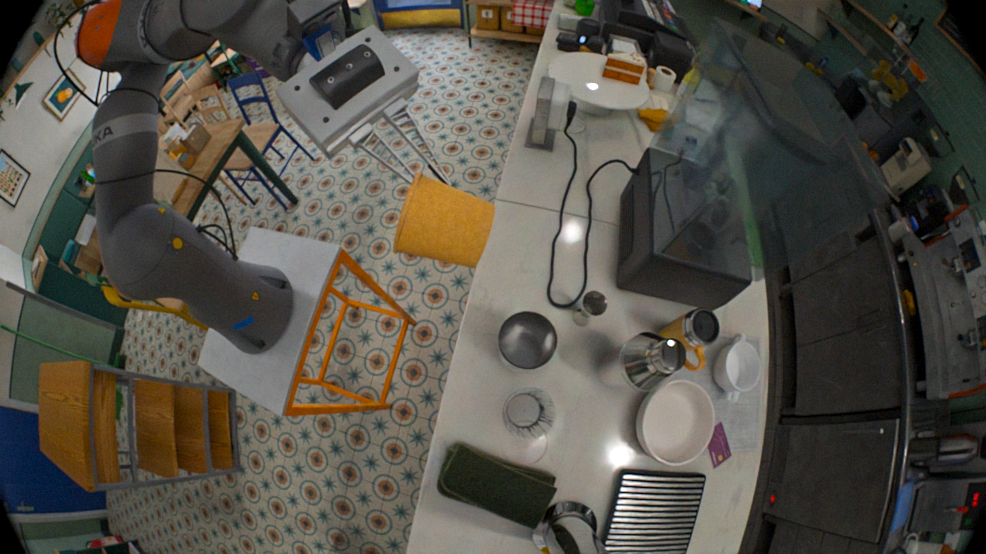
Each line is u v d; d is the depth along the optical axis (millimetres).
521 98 2071
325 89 213
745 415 495
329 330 1500
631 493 458
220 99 1272
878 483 448
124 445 1140
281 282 670
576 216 648
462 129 1954
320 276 694
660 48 740
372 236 1679
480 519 454
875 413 623
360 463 1280
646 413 460
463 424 512
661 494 453
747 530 1071
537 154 707
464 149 1886
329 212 1745
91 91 952
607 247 623
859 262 865
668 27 786
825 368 1013
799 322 1288
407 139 290
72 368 429
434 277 1593
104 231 237
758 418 490
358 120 259
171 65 1897
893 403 530
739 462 463
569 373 540
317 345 1473
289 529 1127
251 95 2347
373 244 1662
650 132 747
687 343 440
